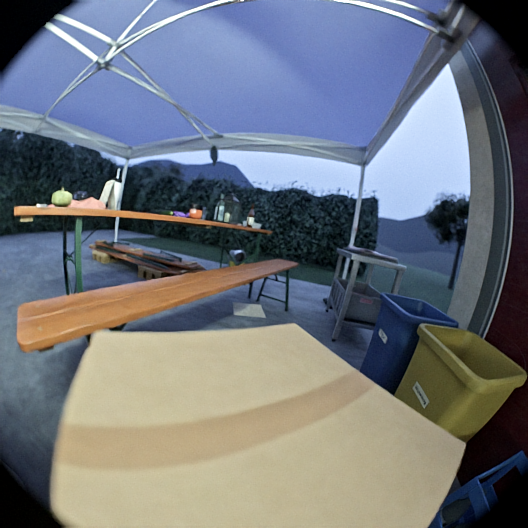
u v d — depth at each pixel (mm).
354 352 1292
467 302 629
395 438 166
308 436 186
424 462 110
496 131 324
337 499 93
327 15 440
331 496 98
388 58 590
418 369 483
